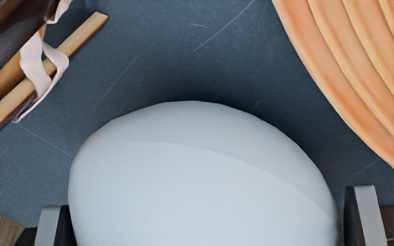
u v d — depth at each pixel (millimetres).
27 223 271
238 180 162
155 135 167
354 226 167
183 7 179
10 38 133
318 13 146
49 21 145
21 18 134
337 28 150
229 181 161
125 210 161
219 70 192
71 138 227
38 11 138
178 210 158
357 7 144
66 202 254
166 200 159
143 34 189
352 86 160
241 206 160
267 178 165
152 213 159
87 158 170
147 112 177
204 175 161
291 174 170
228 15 178
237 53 187
